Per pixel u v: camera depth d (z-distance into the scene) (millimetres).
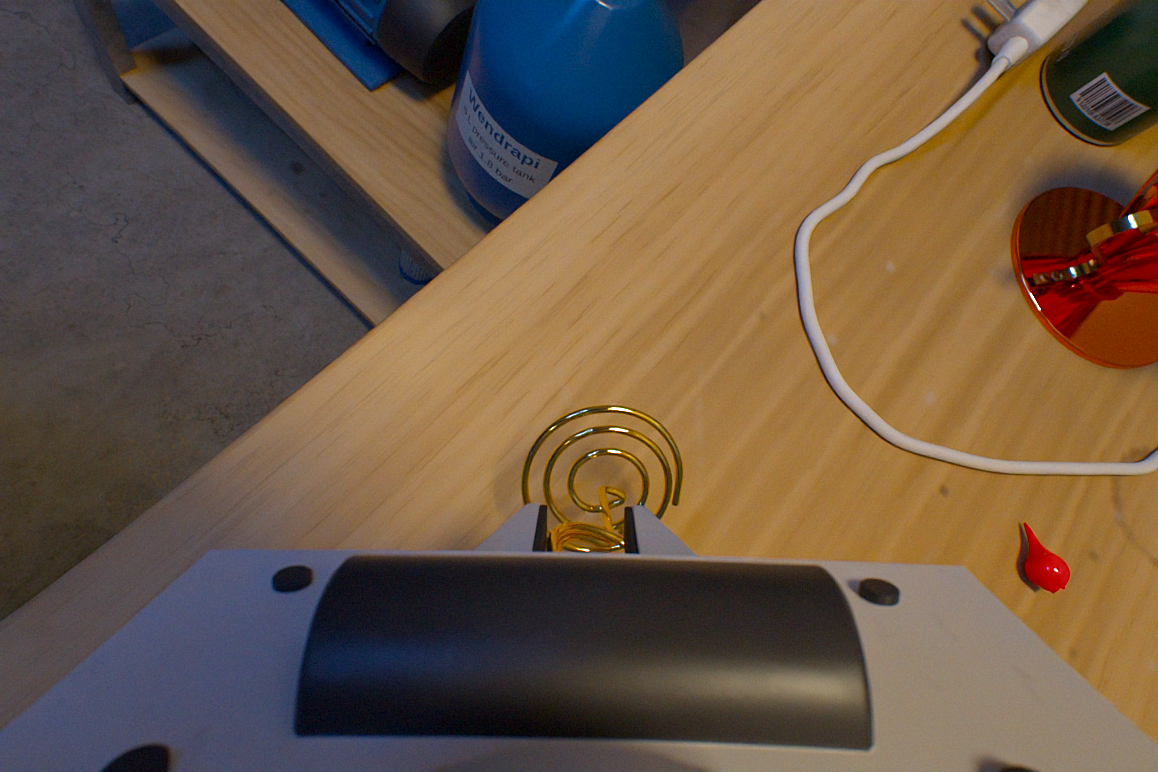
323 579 125
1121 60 406
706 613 95
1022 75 441
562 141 658
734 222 346
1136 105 414
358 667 91
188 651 106
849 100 393
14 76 1148
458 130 748
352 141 846
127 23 1223
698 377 315
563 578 99
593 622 94
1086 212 418
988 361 370
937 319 367
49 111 1147
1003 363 372
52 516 998
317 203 1165
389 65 876
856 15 413
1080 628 338
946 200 394
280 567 129
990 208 402
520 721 90
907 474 334
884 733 92
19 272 1070
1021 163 420
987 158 413
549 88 628
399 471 264
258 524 245
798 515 311
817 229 360
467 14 789
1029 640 113
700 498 299
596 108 638
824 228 362
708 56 370
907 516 328
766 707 90
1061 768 90
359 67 863
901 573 131
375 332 276
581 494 283
